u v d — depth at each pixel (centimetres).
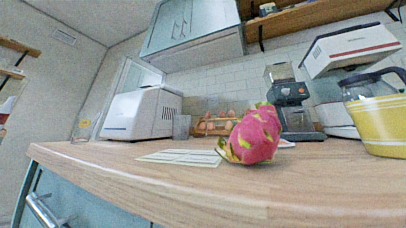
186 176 13.6
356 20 62.8
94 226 17.6
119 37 180.1
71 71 150.3
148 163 18.6
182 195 10.8
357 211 6.4
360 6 57.1
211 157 21.4
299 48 69.4
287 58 69.9
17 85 105.0
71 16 140.1
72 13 136.4
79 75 158.0
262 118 17.4
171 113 65.0
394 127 14.0
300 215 7.3
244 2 82.7
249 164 16.2
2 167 85.7
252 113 19.0
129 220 15.2
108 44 194.2
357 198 7.5
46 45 130.8
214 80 84.7
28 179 30.5
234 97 73.5
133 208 12.1
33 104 114.1
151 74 250.8
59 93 135.7
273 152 15.6
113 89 140.7
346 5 57.0
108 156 22.5
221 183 11.7
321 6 58.1
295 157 19.4
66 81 143.9
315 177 11.6
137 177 13.6
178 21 80.4
